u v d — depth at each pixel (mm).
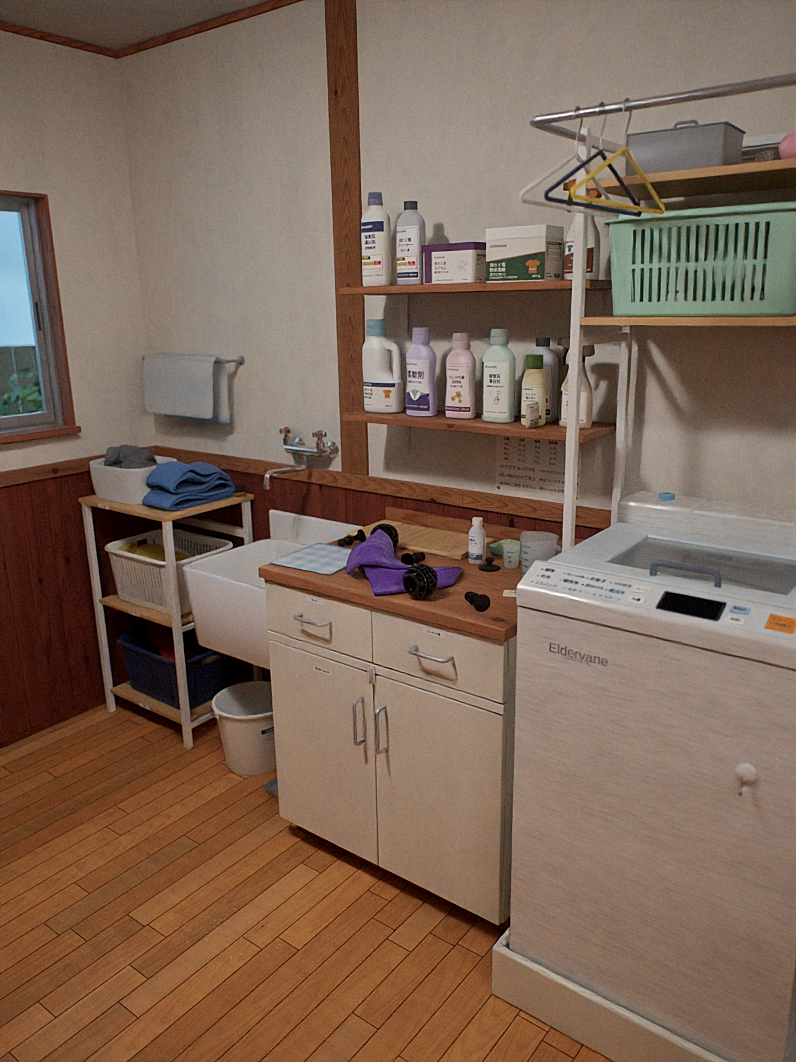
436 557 2267
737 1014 1536
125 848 2416
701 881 1518
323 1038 1781
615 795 1589
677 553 1835
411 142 2290
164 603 2916
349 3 2295
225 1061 1731
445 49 2165
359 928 2092
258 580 2924
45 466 2935
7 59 2639
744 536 1790
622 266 1692
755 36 1733
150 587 2935
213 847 2414
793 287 1534
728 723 1417
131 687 3209
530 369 2053
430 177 2278
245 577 2874
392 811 2124
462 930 2079
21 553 2924
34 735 3062
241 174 2702
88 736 3048
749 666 1372
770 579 1744
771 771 1390
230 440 3033
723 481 1982
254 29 2533
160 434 3280
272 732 2748
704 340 1935
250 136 2641
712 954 1539
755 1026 1518
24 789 2720
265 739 2740
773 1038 1502
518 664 1658
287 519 2898
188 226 2910
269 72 2536
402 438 2545
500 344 2104
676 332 1970
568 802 1660
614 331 2061
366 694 2084
